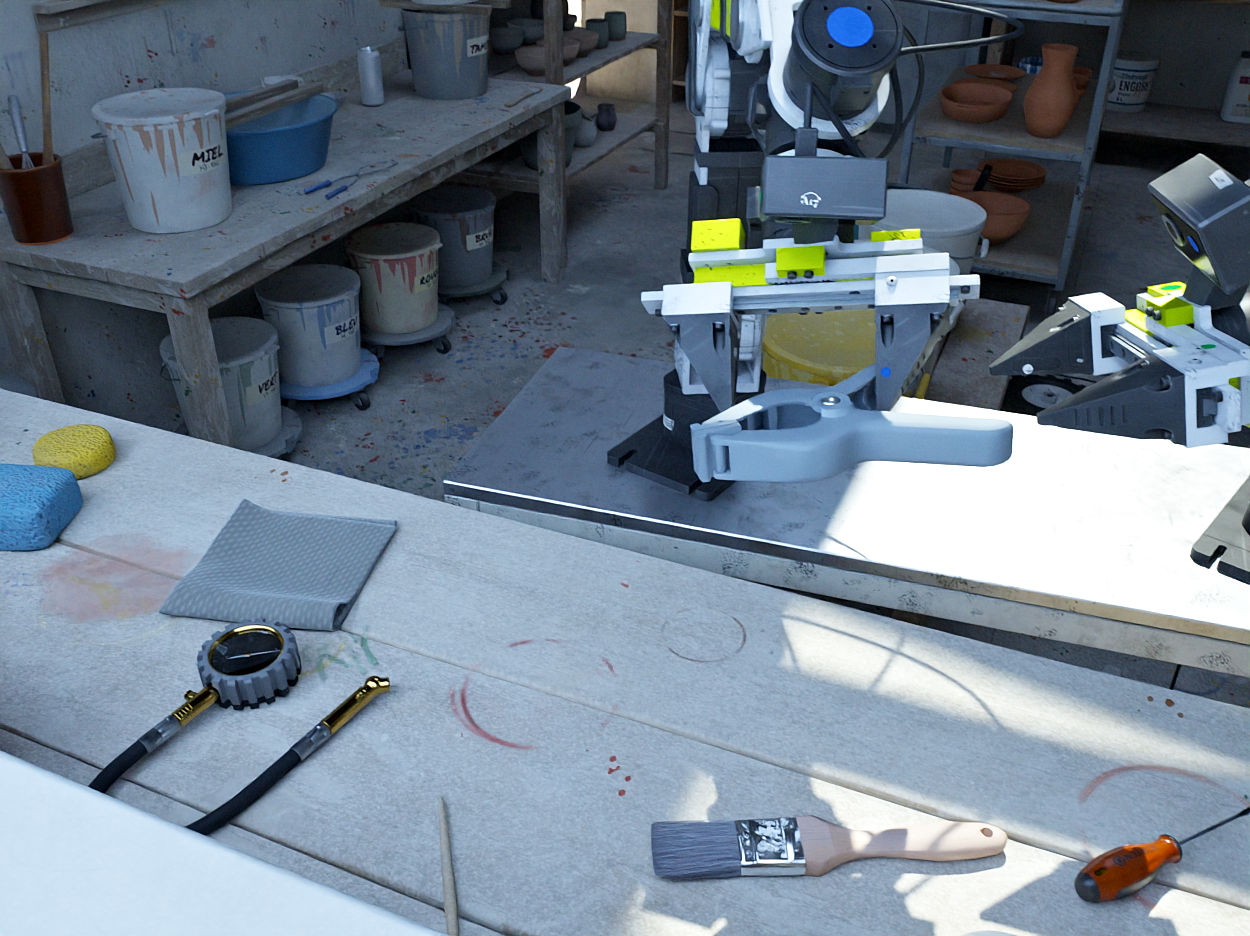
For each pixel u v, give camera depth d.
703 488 1.111
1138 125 4.859
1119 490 1.127
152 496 1.073
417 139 3.042
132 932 0.350
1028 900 0.690
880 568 1.029
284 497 1.073
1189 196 0.583
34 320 2.523
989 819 0.744
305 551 0.990
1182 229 0.591
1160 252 4.116
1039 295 3.770
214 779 0.773
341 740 0.805
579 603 0.938
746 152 0.997
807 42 0.627
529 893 0.695
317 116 2.902
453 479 1.143
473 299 3.727
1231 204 0.557
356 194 2.654
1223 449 1.196
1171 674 2.188
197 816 0.745
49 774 0.406
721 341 0.695
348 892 0.695
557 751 0.796
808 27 0.630
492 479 1.143
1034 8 3.064
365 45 3.577
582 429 1.229
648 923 0.677
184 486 1.089
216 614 0.907
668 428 1.183
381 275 3.191
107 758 0.788
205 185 2.407
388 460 2.862
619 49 4.122
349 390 3.014
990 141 3.368
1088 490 1.127
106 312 2.844
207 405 2.374
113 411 2.935
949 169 4.347
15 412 1.213
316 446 2.920
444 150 2.958
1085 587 0.993
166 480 1.098
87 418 1.202
